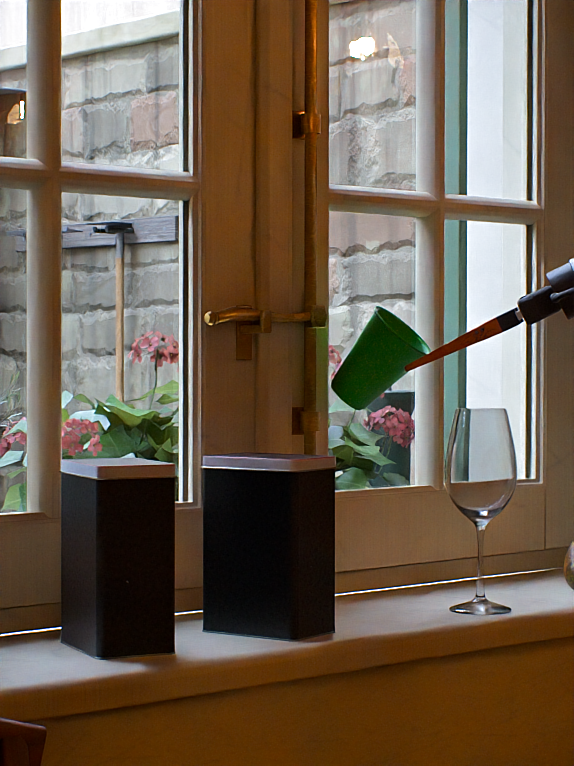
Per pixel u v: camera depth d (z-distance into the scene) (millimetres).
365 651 1868
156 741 1735
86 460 1824
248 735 1811
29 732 1512
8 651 1780
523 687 2083
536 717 2099
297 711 1854
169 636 1762
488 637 1991
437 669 1989
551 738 2117
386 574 2246
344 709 1898
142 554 1748
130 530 1743
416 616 2019
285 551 1845
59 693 1619
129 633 1744
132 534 1744
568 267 2055
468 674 2022
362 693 1914
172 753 1748
